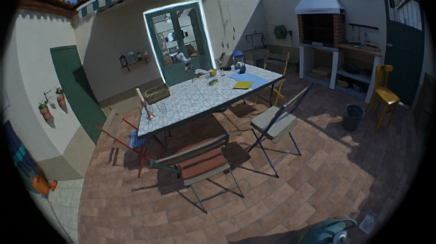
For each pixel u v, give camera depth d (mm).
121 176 1148
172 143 1688
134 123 2307
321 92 1956
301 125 1475
